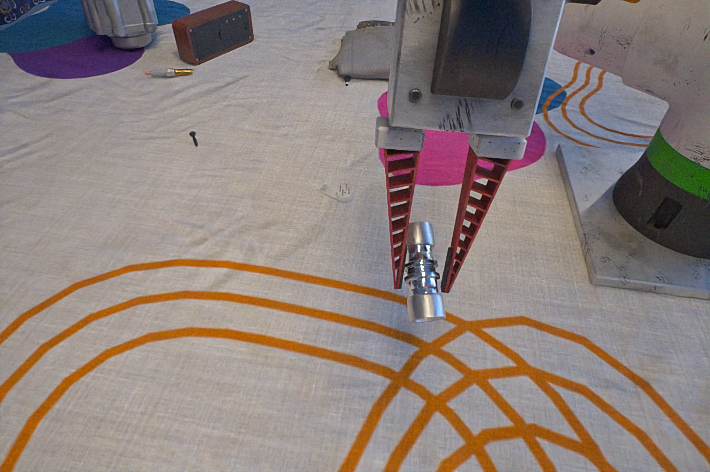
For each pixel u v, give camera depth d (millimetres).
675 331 437
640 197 510
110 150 624
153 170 595
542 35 206
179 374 392
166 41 888
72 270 471
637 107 751
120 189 566
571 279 481
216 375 392
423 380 394
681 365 411
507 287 471
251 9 1025
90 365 396
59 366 394
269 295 455
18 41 869
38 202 544
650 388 395
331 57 856
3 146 624
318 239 513
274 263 485
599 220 527
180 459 343
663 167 480
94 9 780
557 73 834
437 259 496
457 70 197
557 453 354
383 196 570
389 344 419
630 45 446
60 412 366
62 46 858
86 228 515
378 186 584
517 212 555
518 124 226
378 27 895
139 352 406
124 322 428
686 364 412
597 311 452
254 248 500
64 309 436
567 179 586
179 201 552
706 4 396
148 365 397
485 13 188
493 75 198
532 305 455
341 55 820
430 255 305
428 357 410
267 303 448
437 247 509
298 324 431
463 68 196
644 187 506
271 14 1007
